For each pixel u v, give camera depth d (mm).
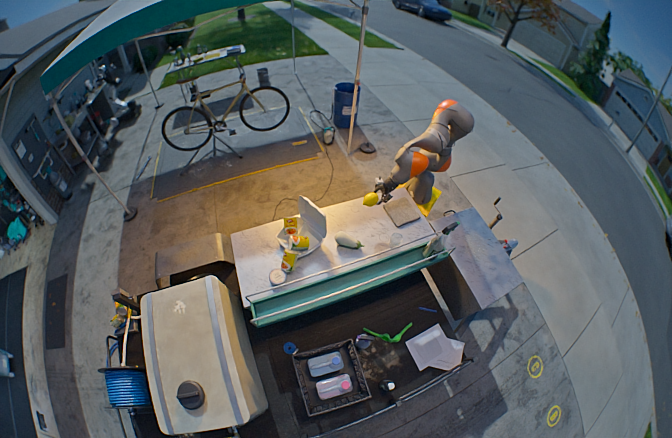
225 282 1615
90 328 1663
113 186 2704
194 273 1606
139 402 878
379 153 3234
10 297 1357
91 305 1797
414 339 1482
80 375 1346
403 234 1471
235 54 3564
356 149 3248
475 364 1832
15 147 1113
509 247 1912
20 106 1006
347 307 1585
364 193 2818
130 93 4413
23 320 1320
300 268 1312
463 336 1977
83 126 3100
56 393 1059
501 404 1607
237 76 4527
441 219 1608
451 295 1557
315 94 4078
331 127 3227
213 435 1059
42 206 1924
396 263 1322
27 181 1522
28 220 2136
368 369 1371
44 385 1012
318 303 1179
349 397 1243
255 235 1405
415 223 1521
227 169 2920
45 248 2021
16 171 1221
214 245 1604
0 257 1558
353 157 3152
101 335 1659
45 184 1995
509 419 1514
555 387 1621
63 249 2078
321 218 1313
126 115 3527
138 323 1370
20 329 1212
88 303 1800
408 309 1595
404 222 1500
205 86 4289
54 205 2245
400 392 1295
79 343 1535
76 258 2050
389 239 1445
